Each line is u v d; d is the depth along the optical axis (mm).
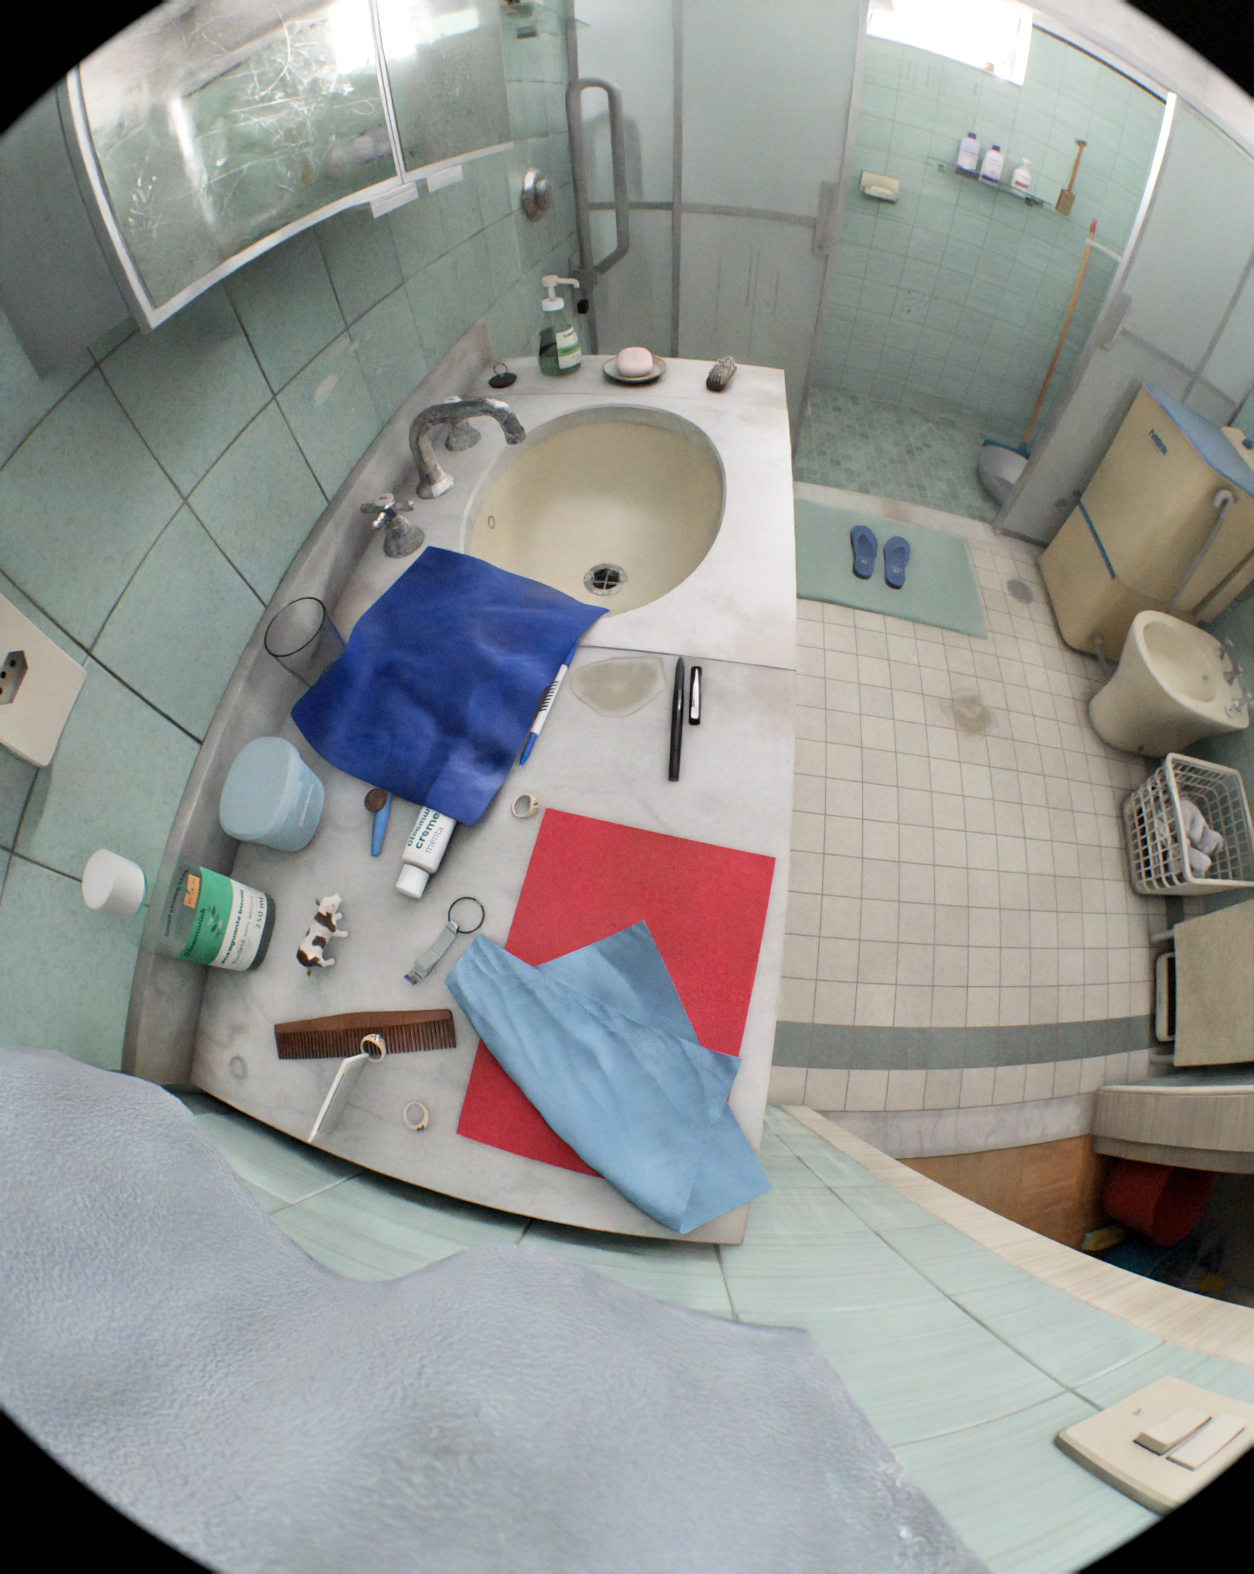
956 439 2006
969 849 1277
